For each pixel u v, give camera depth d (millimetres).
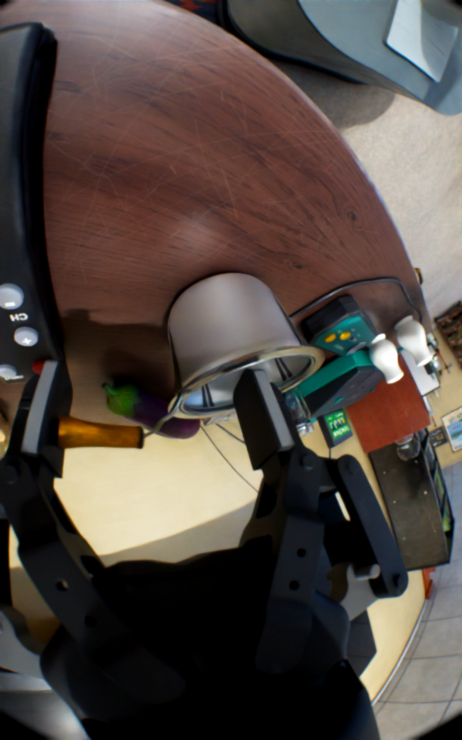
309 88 323
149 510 385
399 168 578
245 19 111
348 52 107
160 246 103
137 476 409
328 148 74
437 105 153
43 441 51
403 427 612
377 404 682
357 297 212
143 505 384
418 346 303
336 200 103
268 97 51
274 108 55
